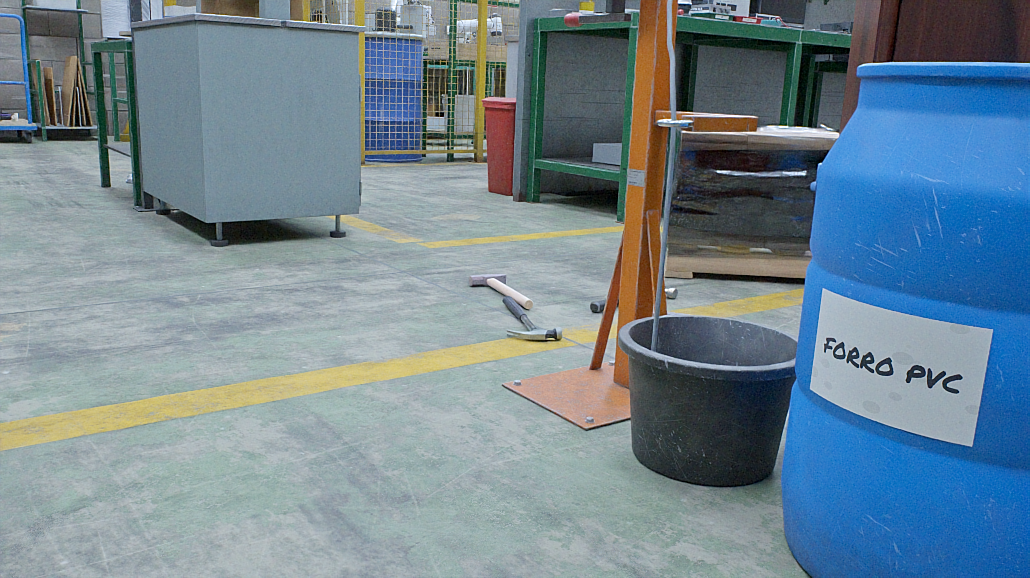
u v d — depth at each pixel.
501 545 1.105
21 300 2.162
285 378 1.680
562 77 4.318
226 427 1.438
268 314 2.125
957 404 0.865
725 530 1.165
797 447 1.052
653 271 1.606
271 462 1.315
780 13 4.924
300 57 2.914
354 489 1.239
